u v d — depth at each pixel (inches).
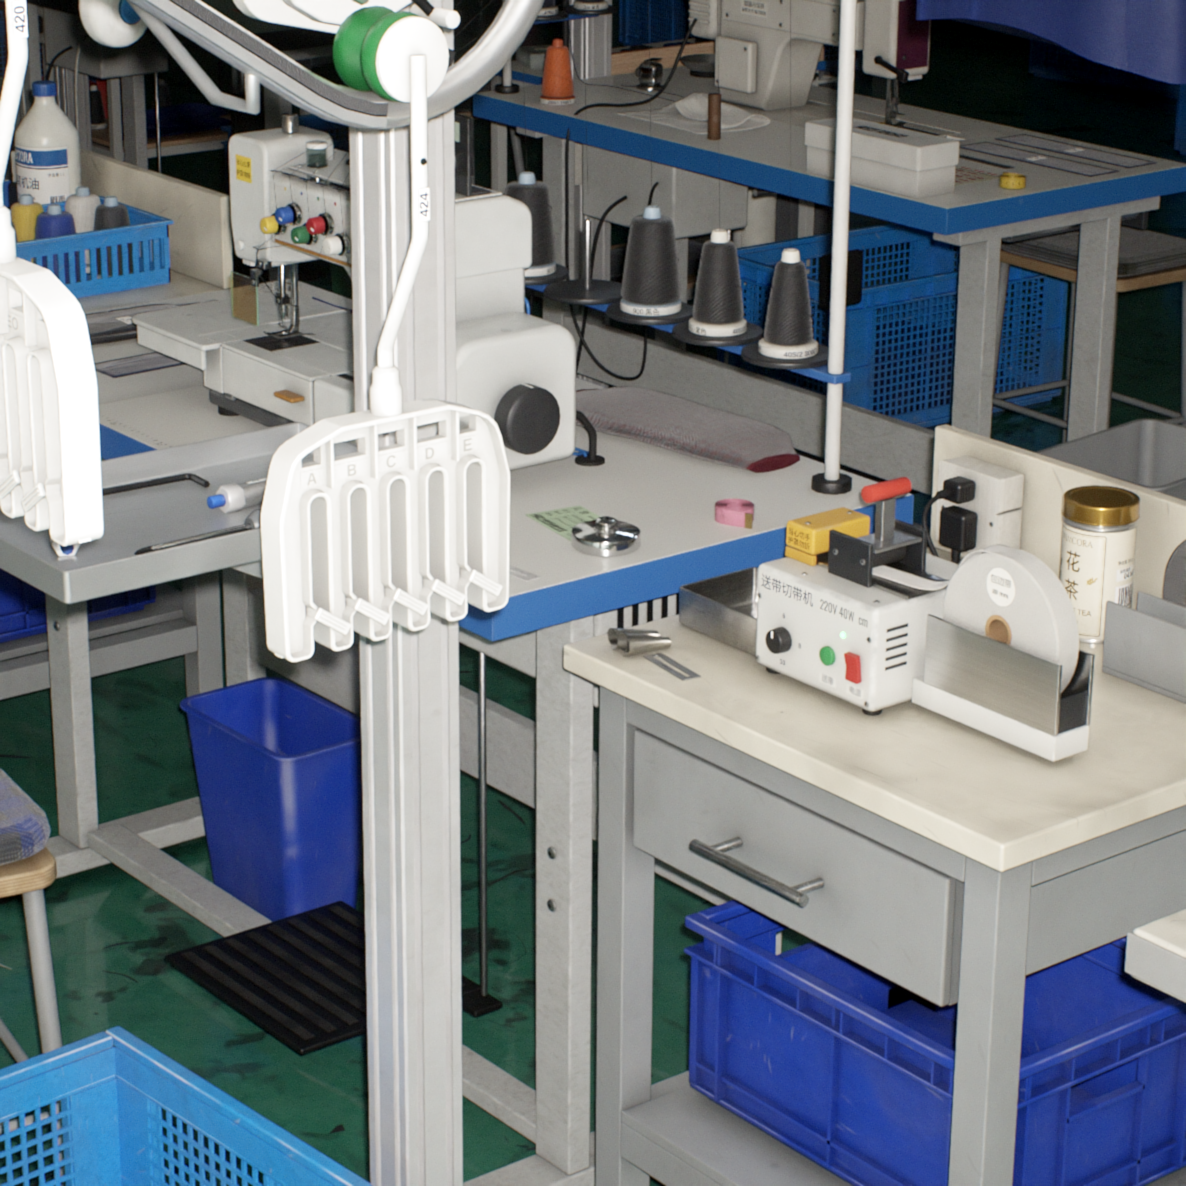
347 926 144.52
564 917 123.05
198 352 133.04
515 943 152.03
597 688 124.13
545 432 122.76
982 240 180.18
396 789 97.39
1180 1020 110.15
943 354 242.31
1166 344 265.00
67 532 72.48
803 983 110.46
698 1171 113.77
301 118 304.71
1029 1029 119.08
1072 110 371.61
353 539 82.95
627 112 205.01
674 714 107.41
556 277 137.71
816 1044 111.43
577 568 115.38
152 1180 109.53
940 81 390.43
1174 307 277.66
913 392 240.07
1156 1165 111.68
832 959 120.62
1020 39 423.12
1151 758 102.03
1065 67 390.71
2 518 90.45
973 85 387.80
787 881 105.96
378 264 91.95
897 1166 109.13
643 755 111.21
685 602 113.32
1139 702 106.90
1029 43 419.88
